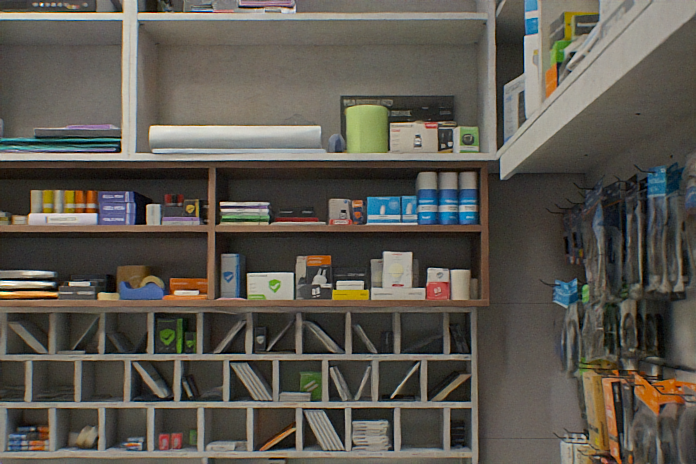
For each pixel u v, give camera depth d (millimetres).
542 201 2997
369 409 2959
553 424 2957
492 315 2978
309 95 3013
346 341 2818
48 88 3021
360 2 3028
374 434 2816
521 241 2991
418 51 3018
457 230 2728
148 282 2783
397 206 2752
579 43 1824
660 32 1236
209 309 2826
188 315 2980
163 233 2805
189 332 2840
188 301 2718
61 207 2762
